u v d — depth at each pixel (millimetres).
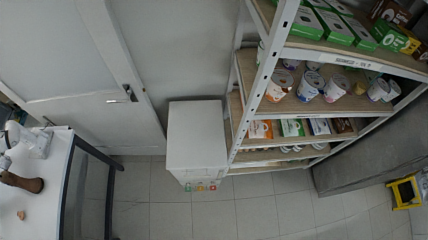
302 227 1425
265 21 387
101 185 1535
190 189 1276
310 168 1698
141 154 1675
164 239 1358
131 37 685
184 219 1451
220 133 967
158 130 1213
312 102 645
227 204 1528
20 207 634
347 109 641
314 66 687
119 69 673
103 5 414
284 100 641
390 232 1308
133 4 548
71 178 1533
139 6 561
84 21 445
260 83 462
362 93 671
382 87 584
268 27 375
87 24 458
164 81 975
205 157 902
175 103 1046
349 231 1374
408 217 1360
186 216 1464
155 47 755
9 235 538
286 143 922
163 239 1357
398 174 681
